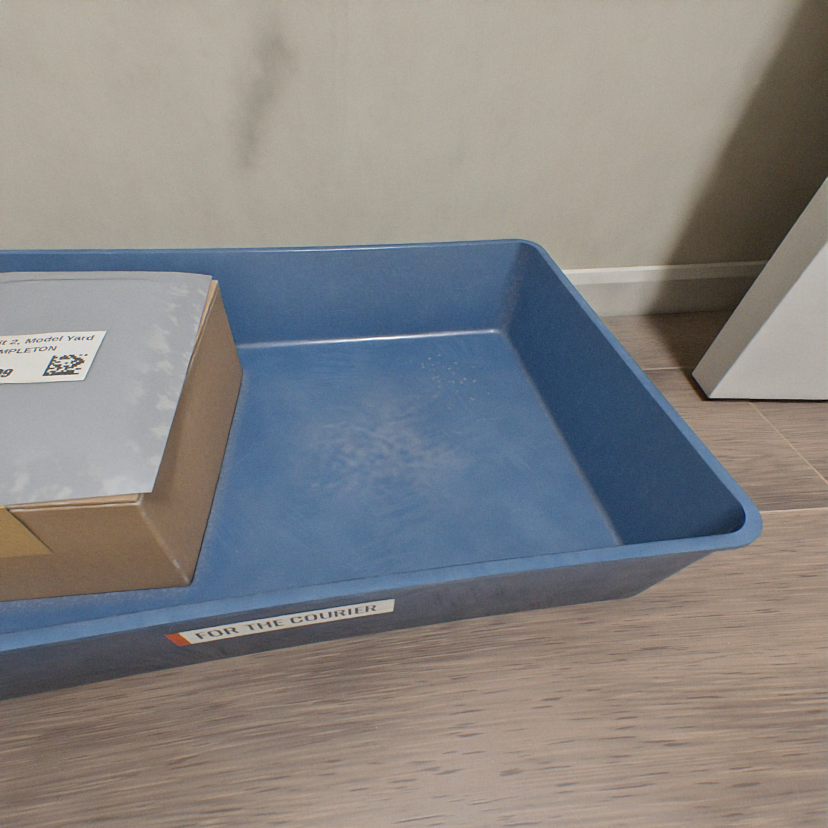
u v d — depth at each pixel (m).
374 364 0.522
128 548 0.294
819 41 0.440
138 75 0.398
